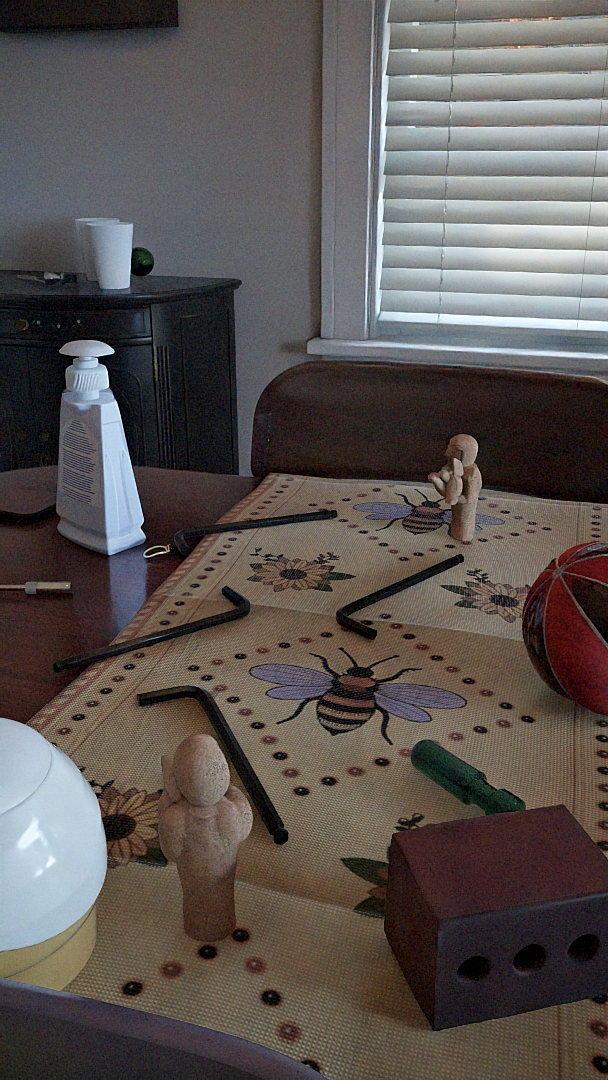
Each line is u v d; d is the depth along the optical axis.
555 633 0.508
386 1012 0.353
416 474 0.947
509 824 0.373
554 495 0.902
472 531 0.771
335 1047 0.340
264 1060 0.277
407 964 0.361
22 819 0.332
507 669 0.583
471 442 0.741
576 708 0.542
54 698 0.552
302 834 0.444
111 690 0.560
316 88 1.841
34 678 0.577
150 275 2.043
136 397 1.875
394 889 0.369
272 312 2.034
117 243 1.808
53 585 0.681
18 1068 0.292
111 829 0.448
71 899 0.343
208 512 0.837
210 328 1.935
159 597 0.675
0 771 0.334
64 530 0.779
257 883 0.415
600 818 0.453
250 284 2.025
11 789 0.333
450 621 0.642
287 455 0.960
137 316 1.819
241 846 0.437
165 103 1.935
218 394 2.004
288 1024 0.348
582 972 0.351
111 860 0.428
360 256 1.920
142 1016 0.290
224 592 0.674
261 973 0.370
